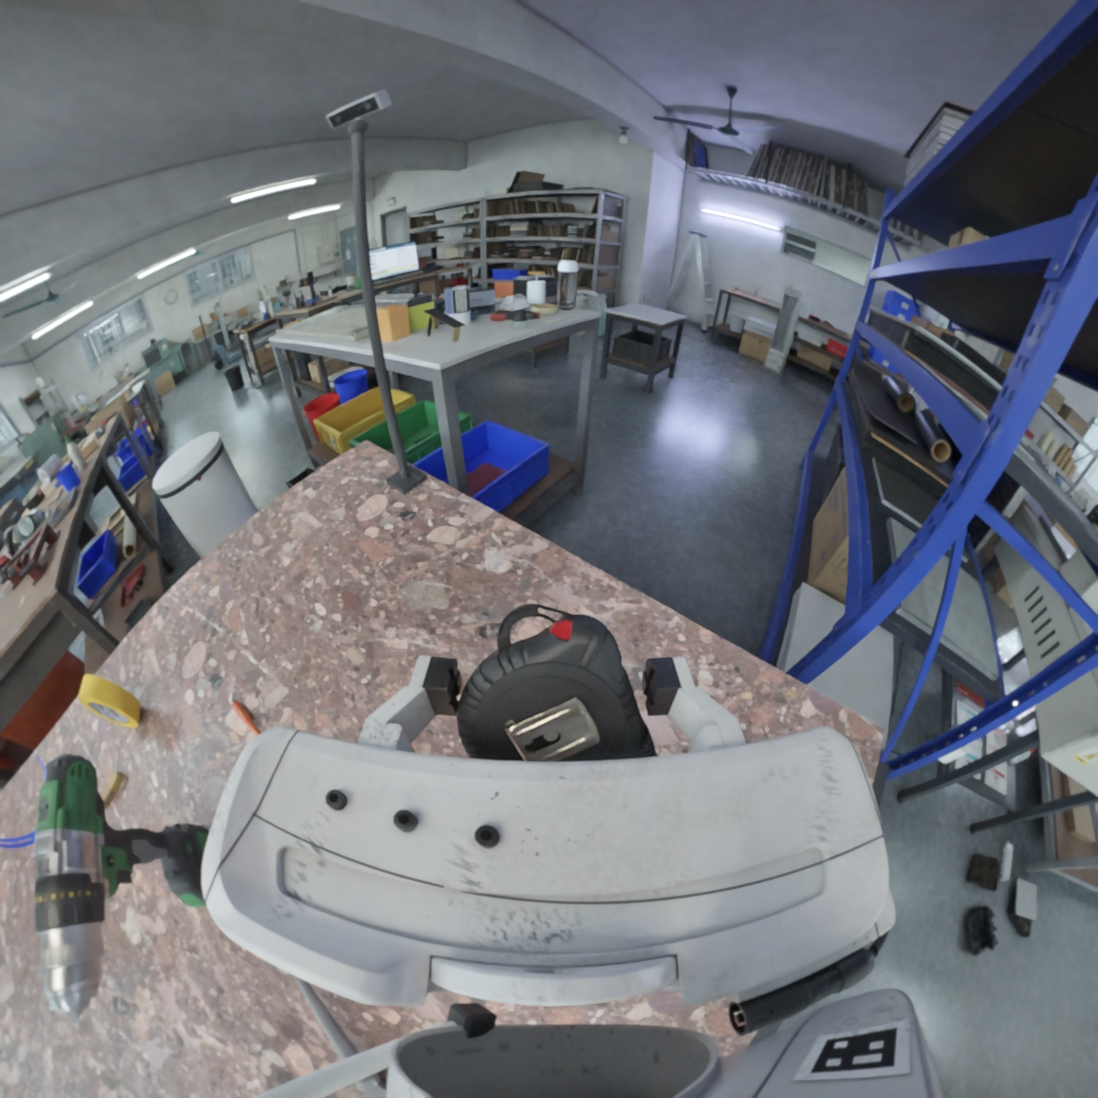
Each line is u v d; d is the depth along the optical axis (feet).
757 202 9.773
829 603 3.637
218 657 1.267
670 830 0.232
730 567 4.960
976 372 1.707
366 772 0.264
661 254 13.051
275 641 1.383
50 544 1.050
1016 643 3.619
